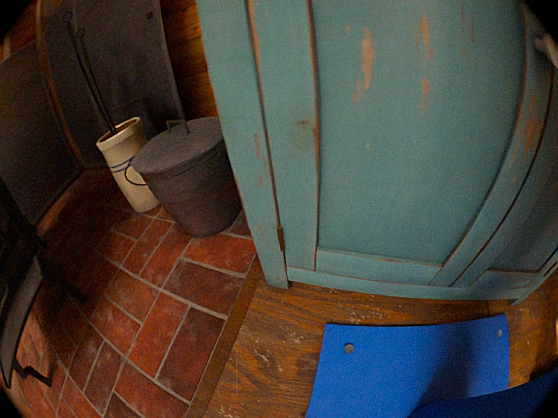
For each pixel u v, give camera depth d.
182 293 0.447
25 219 0.420
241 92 0.178
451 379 0.213
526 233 0.151
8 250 0.171
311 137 0.191
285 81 0.158
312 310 0.402
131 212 0.693
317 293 0.428
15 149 0.481
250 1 0.108
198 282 0.467
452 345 0.265
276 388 0.294
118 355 0.319
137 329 0.376
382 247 0.274
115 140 0.475
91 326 0.364
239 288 0.451
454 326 0.292
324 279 0.367
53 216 0.805
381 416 0.210
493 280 0.229
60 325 0.341
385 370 0.276
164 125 0.693
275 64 0.149
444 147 0.152
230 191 0.523
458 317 0.312
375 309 0.380
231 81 0.171
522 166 0.107
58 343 0.293
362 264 0.302
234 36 0.137
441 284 0.281
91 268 0.509
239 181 0.261
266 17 0.118
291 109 0.176
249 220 0.310
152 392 0.269
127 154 0.527
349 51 0.128
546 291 0.207
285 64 0.147
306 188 0.236
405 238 0.248
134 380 0.281
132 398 0.247
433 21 0.078
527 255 0.168
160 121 0.683
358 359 0.304
